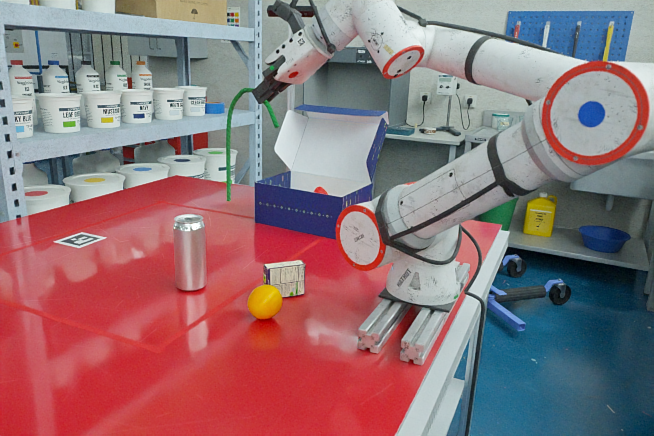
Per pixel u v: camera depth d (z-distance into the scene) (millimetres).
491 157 724
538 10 3625
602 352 2546
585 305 3033
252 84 2682
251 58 2648
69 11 1700
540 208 3585
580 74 608
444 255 1018
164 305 1085
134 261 1303
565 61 791
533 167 689
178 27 2140
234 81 4851
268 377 857
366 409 789
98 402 783
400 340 984
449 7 3873
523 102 3808
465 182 761
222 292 1153
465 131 3971
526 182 711
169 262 1304
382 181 4443
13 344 926
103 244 1407
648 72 605
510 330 2720
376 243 891
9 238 1426
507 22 3708
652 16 3353
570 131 627
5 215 1630
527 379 2307
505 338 2640
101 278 1201
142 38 4847
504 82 853
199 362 892
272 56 992
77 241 1421
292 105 1857
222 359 903
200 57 4827
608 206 3426
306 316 1061
